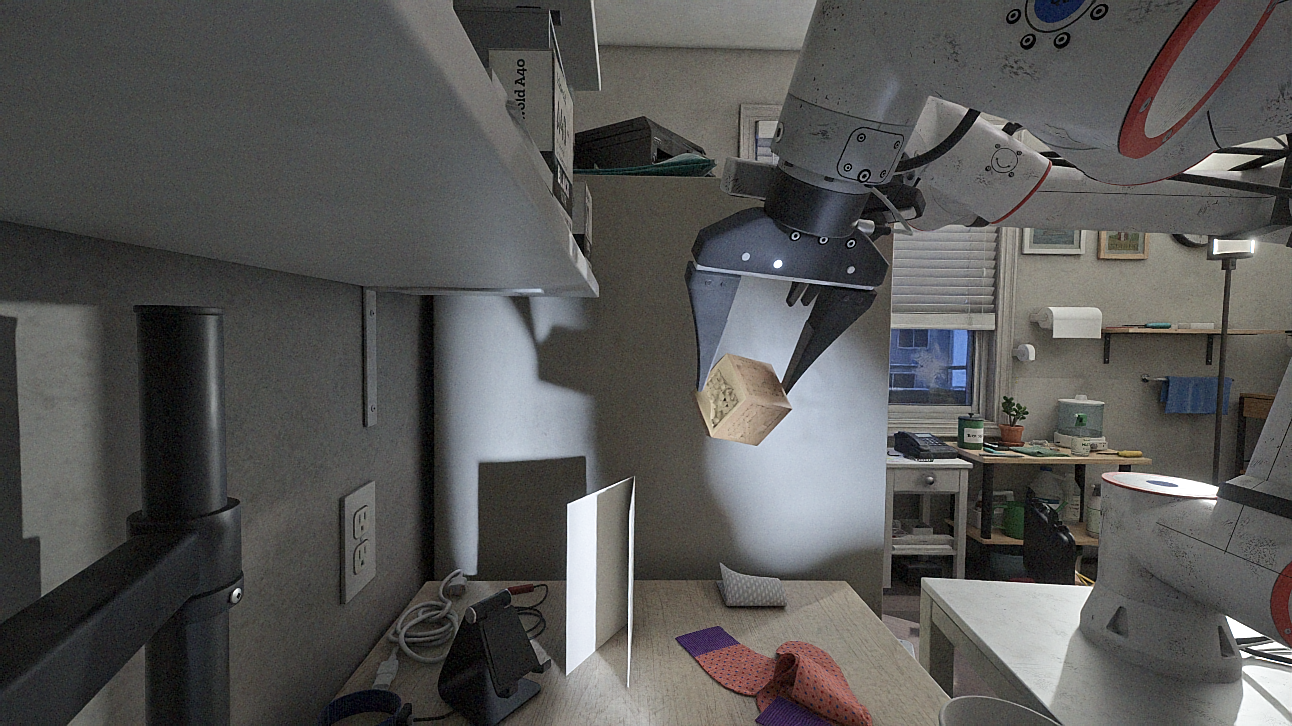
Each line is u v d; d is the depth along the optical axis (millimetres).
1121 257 2704
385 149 151
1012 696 668
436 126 133
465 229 267
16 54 103
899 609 2227
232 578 305
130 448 337
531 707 523
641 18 2383
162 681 289
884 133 314
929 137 581
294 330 499
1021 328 2730
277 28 91
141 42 97
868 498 829
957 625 802
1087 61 217
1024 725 367
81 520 308
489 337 800
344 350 587
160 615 246
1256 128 269
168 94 118
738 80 2631
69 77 111
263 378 457
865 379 820
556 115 366
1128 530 697
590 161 2122
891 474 2389
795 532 828
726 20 2391
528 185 202
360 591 631
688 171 820
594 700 533
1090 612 745
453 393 803
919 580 2435
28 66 107
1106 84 215
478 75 132
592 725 500
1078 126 235
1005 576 2519
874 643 639
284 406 485
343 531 583
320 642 549
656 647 624
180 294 372
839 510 828
